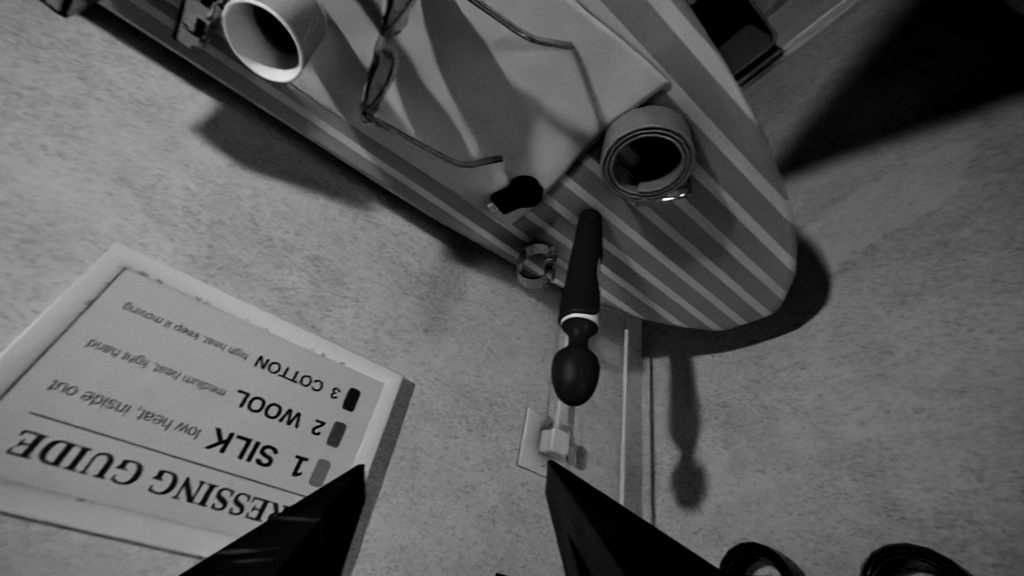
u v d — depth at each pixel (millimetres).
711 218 474
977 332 468
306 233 525
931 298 517
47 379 335
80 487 323
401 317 558
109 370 359
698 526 602
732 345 701
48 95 419
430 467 502
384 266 573
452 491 507
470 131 441
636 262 548
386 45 387
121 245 393
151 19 410
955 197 549
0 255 354
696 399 705
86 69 449
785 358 621
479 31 364
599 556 80
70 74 438
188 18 360
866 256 601
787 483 541
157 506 344
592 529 84
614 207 486
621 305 622
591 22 343
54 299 363
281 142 553
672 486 663
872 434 497
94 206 406
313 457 424
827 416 543
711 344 735
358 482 105
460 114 428
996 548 385
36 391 329
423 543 464
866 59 772
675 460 681
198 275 436
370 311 535
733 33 1010
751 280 536
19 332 343
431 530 475
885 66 732
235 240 471
